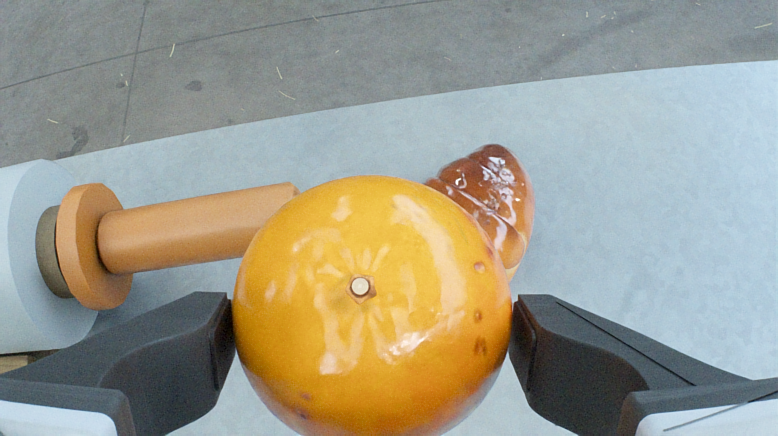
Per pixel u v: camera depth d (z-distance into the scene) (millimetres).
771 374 301
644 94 400
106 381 98
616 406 111
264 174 386
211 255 285
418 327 118
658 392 79
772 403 74
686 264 338
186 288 351
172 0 1737
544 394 127
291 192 285
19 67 1667
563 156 379
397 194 133
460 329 121
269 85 1529
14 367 295
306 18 1642
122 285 305
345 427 119
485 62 1522
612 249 346
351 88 1505
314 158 390
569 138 386
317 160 389
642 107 395
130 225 279
